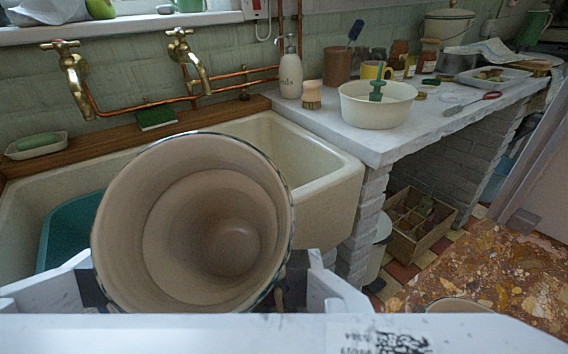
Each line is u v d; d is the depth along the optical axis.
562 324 0.293
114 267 0.097
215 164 0.130
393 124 0.657
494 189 1.636
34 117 0.651
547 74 0.992
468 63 1.010
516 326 0.059
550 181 0.369
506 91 0.857
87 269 0.095
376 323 0.060
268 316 0.063
